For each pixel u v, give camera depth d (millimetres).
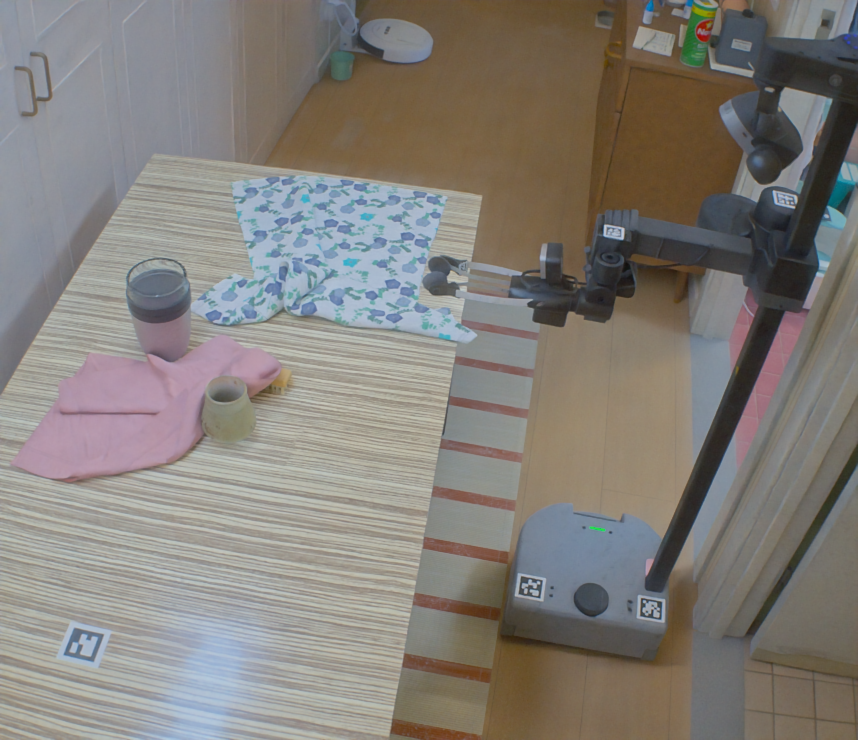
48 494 1415
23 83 1650
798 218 1374
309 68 3709
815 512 1836
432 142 3582
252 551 1379
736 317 2849
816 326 1692
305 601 1328
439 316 1747
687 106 2516
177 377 1570
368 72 3954
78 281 1768
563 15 4572
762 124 1186
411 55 3995
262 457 1504
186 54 2420
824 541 1800
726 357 2853
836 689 2076
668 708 2027
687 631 2171
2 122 1610
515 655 2099
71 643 1243
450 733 1950
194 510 1421
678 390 2737
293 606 1320
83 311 1710
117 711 1181
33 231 1822
